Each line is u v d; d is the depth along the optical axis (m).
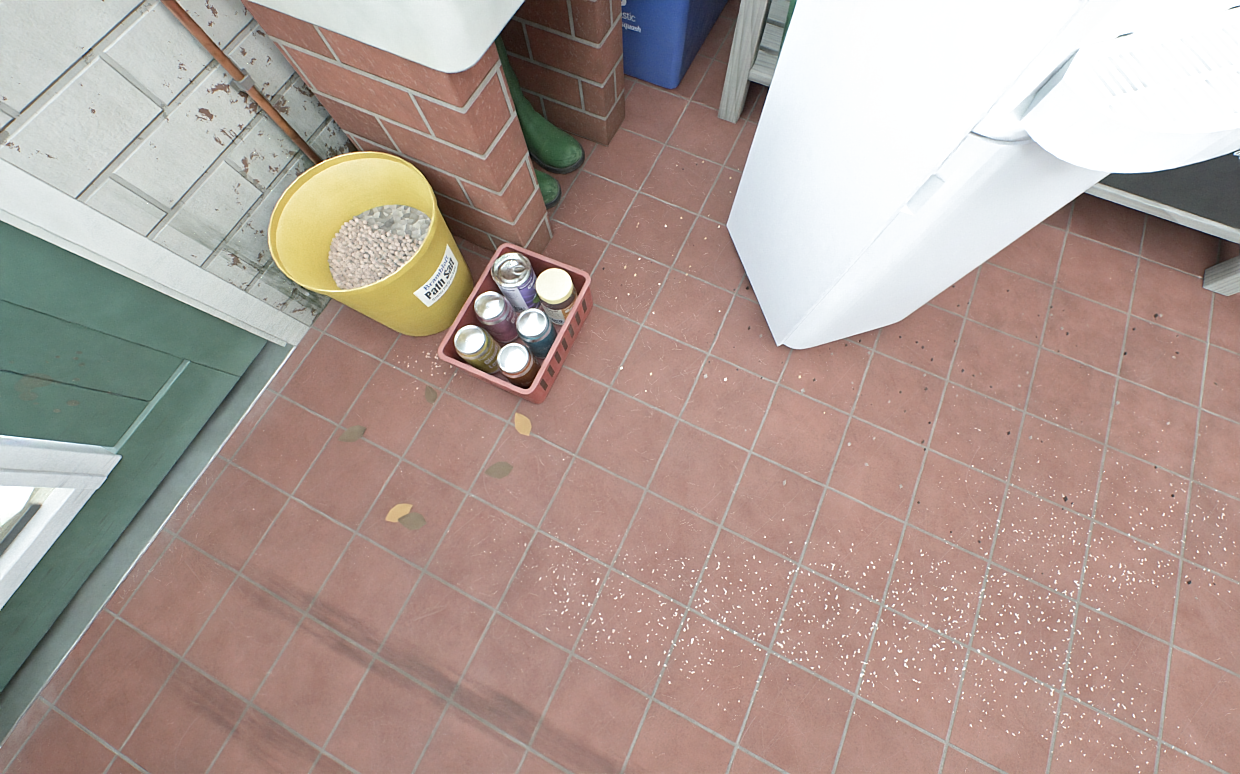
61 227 0.507
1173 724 0.661
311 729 0.677
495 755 0.664
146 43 0.507
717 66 1.052
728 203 0.940
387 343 0.860
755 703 0.677
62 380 0.606
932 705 0.673
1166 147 0.300
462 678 0.693
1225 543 0.732
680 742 0.664
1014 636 0.698
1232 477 0.762
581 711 0.678
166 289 0.641
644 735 0.668
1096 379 0.816
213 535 0.762
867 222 0.491
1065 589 0.716
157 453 0.751
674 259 0.903
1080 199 0.928
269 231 0.654
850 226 0.521
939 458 0.779
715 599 0.720
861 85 0.443
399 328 0.810
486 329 0.791
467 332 0.736
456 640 0.709
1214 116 0.293
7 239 0.504
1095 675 0.681
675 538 0.748
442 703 0.684
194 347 0.735
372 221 0.763
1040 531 0.742
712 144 0.986
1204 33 0.315
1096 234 0.904
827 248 0.579
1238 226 0.755
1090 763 0.649
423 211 0.764
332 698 0.689
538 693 0.686
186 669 0.703
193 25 0.522
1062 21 0.272
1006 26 0.301
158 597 0.735
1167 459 0.772
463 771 0.659
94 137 0.501
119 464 0.705
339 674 0.698
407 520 0.761
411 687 0.691
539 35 0.804
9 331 0.542
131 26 0.491
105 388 0.654
